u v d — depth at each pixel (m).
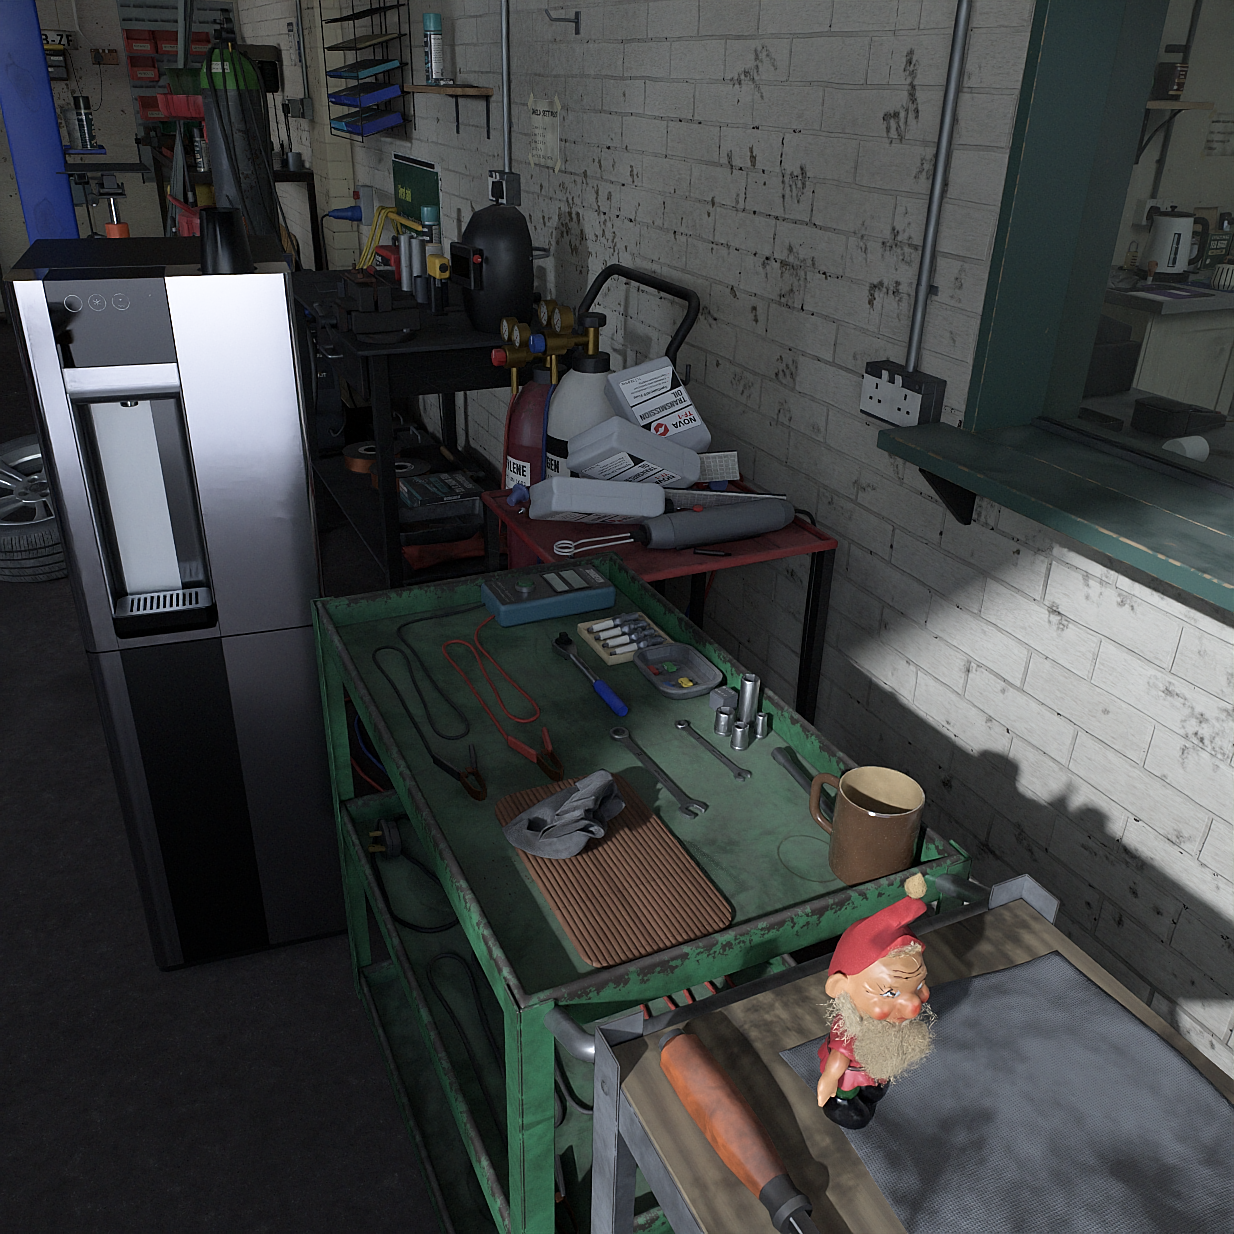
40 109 3.987
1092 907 1.607
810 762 1.235
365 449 3.746
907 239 1.716
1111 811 1.542
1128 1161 0.641
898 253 1.740
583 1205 1.110
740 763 1.234
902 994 0.605
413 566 2.999
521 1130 0.909
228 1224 1.573
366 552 3.759
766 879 1.057
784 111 1.945
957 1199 0.616
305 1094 1.775
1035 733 1.651
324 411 4.282
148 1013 1.917
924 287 1.675
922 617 1.843
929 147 1.638
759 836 1.117
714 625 2.525
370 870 1.503
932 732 1.873
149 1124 1.717
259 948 2.047
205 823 1.868
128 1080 1.790
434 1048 1.238
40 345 1.466
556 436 2.275
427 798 1.161
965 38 1.526
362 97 3.826
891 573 1.899
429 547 3.065
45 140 4.033
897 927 0.609
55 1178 1.631
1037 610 1.603
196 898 1.927
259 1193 1.617
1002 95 1.496
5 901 2.162
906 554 1.853
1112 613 1.480
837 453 1.980
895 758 1.982
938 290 1.671
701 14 2.132
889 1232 0.598
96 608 1.645
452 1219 1.410
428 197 3.907
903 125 1.680
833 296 1.911
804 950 2.096
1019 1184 0.626
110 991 1.960
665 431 2.083
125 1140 1.691
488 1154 1.116
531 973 0.939
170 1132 1.705
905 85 1.661
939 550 1.775
